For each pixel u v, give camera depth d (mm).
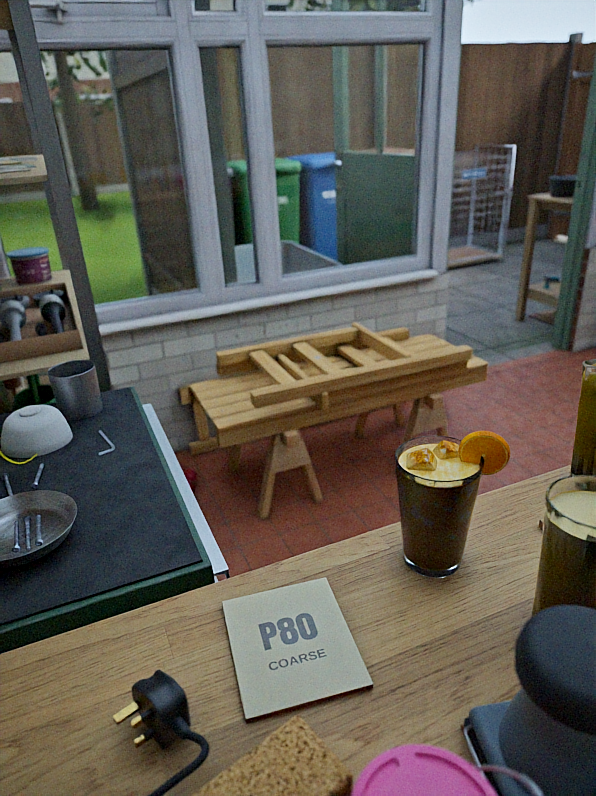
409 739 477
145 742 474
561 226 6040
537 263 5295
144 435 1045
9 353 1291
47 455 999
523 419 2737
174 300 2407
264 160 2323
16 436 987
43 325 1431
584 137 3007
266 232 2444
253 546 2034
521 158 5706
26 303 1646
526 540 684
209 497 2310
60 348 1329
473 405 2890
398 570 651
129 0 1960
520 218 5992
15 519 824
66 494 828
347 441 2642
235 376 2293
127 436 1045
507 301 4347
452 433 2656
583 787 384
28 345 1300
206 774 460
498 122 5450
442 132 2556
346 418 2839
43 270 1913
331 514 2172
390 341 2445
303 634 571
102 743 488
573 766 384
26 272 1887
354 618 593
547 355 3399
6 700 529
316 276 2618
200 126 2183
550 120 5665
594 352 3402
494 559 658
